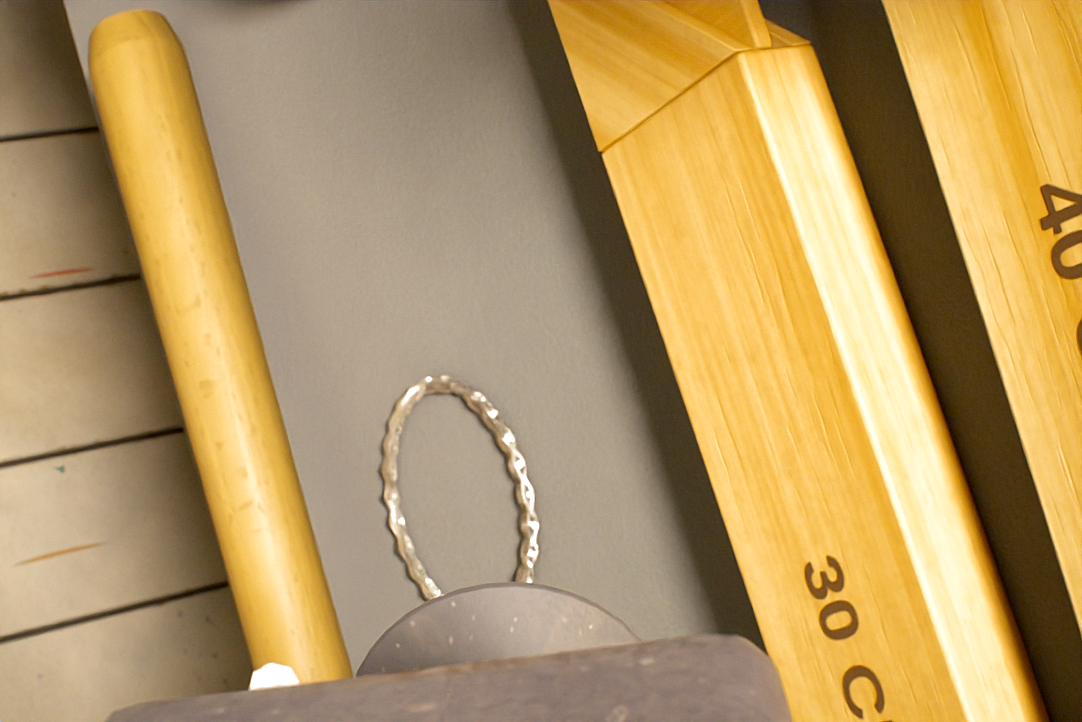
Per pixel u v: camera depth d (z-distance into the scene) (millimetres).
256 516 503
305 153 512
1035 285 305
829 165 352
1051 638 338
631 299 415
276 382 545
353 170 495
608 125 382
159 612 1489
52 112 1557
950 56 311
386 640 155
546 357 442
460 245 462
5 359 1482
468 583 484
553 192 430
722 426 370
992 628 340
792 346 351
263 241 538
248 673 1511
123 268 1551
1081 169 294
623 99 377
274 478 508
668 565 420
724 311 364
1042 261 303
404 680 91
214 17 539
